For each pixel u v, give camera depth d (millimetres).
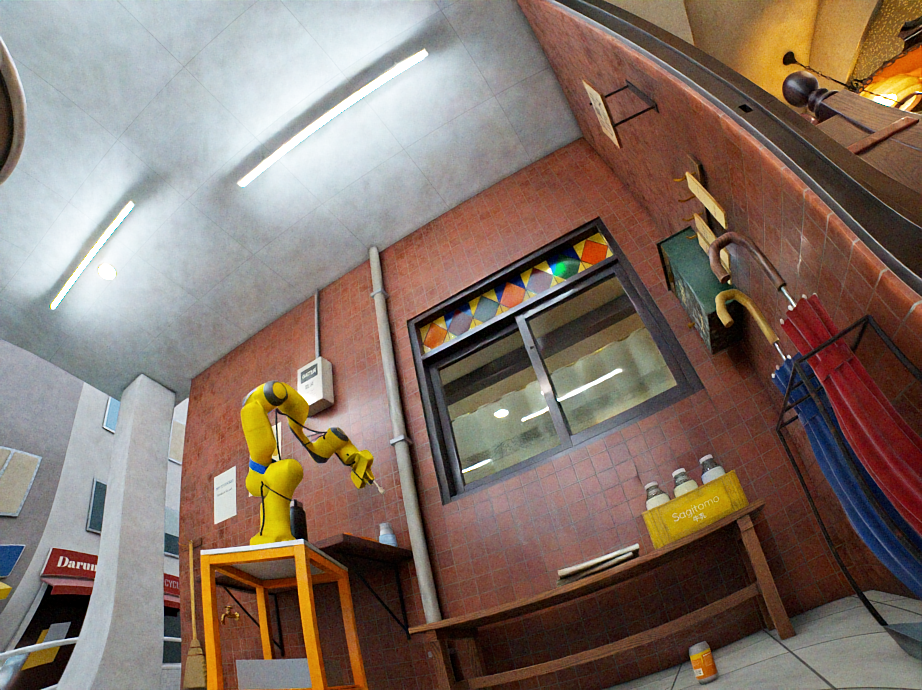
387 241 3091
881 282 575
